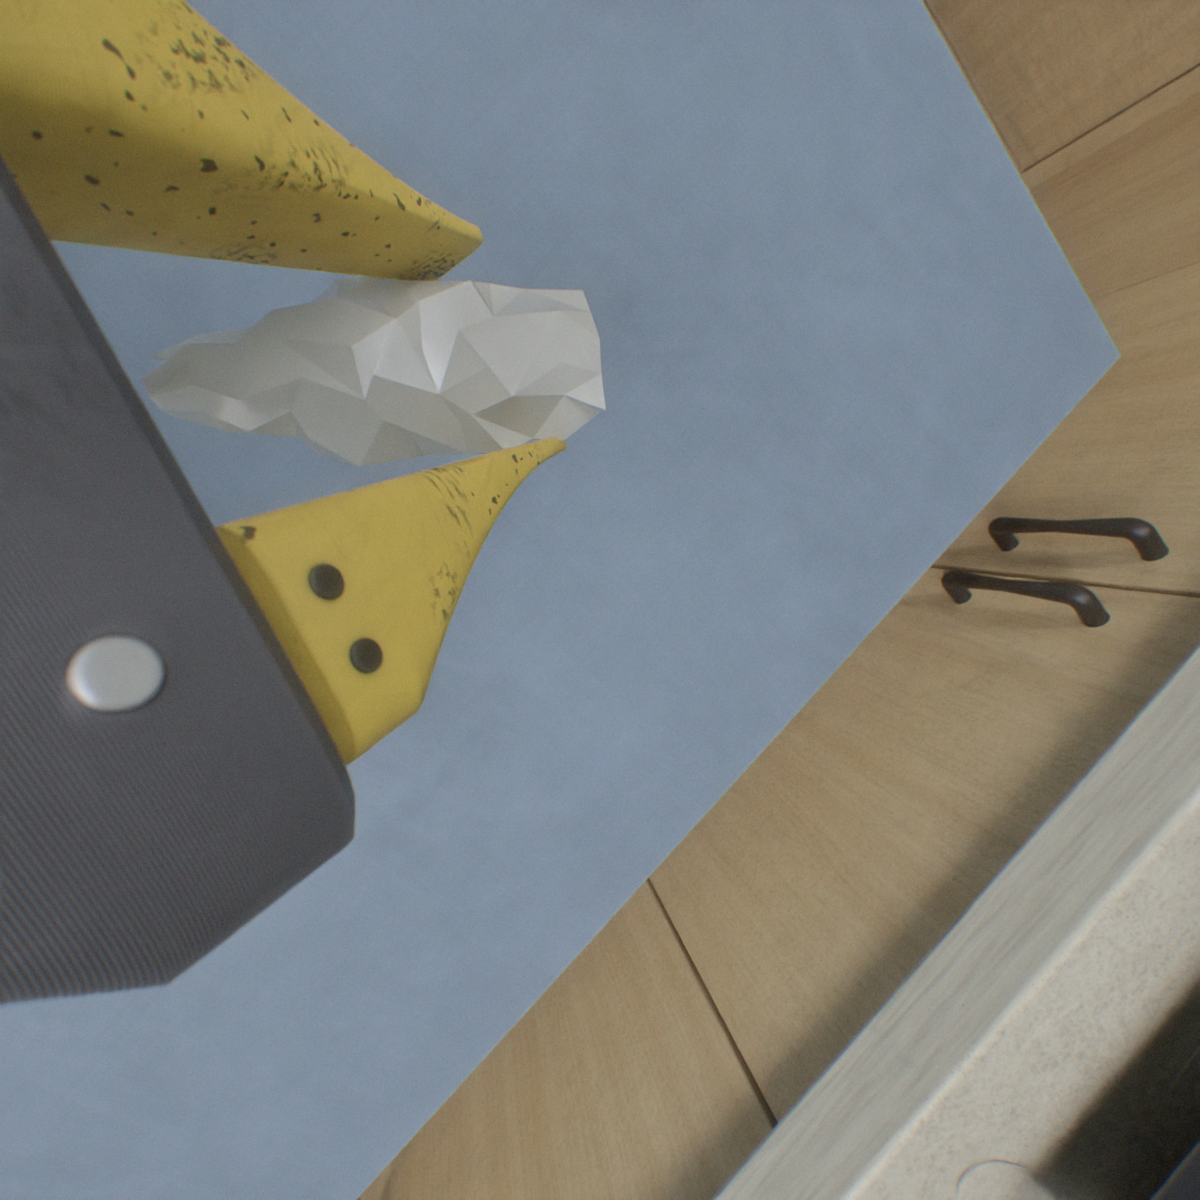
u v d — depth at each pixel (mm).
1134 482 452
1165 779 285
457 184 329
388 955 403
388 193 99
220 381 117
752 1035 378
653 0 335
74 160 65
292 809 53
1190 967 291
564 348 123
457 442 130
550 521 375
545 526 375
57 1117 372
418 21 312
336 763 58
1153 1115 307
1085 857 288
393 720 74
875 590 439
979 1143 279
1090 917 271
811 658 437
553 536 377
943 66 380
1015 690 407
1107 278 678
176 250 87
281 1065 399
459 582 90
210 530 53
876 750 461
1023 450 447
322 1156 419
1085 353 444
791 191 372
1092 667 378
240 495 333
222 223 85
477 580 371
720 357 381
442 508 90
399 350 116
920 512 436
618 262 356
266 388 116
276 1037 395
